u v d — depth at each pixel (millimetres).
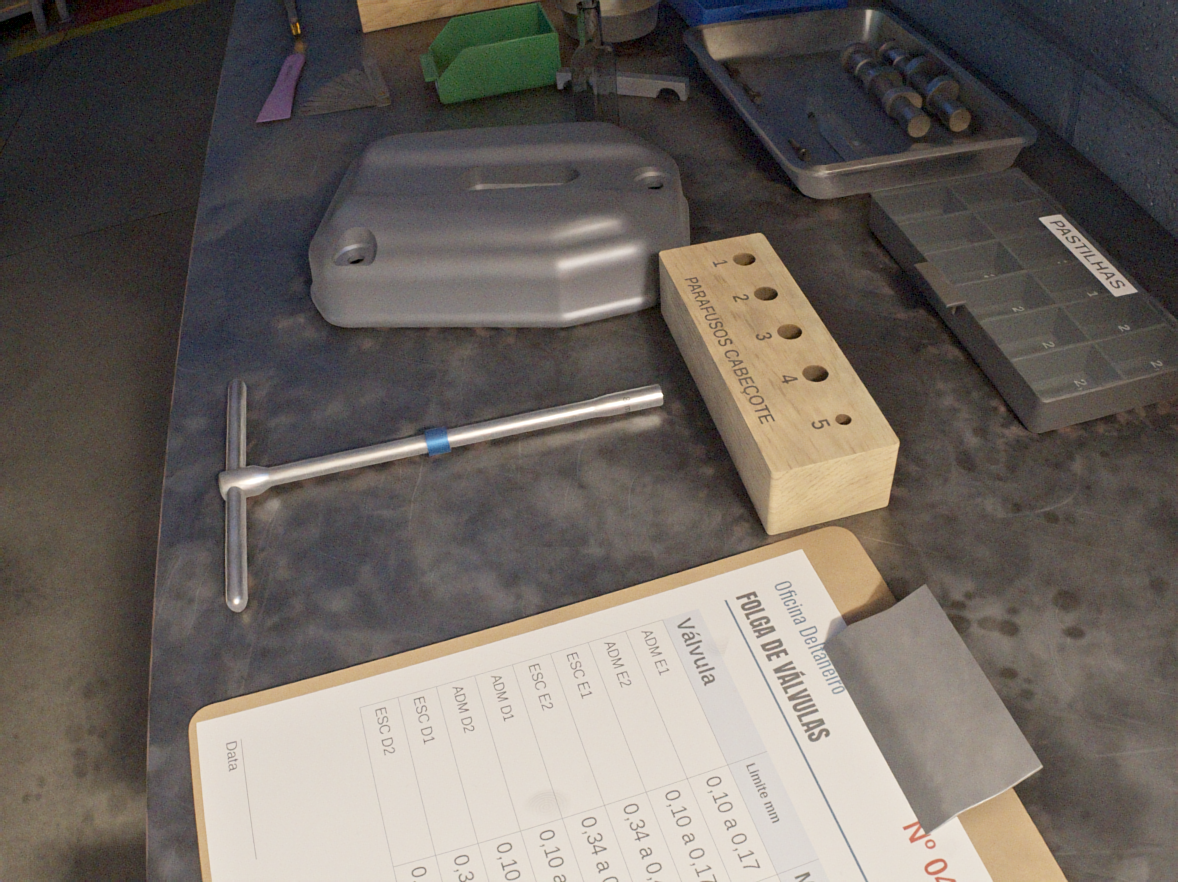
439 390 602
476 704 443
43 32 3940
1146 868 359
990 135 762
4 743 1446
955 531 497
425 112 873
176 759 433
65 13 4018
